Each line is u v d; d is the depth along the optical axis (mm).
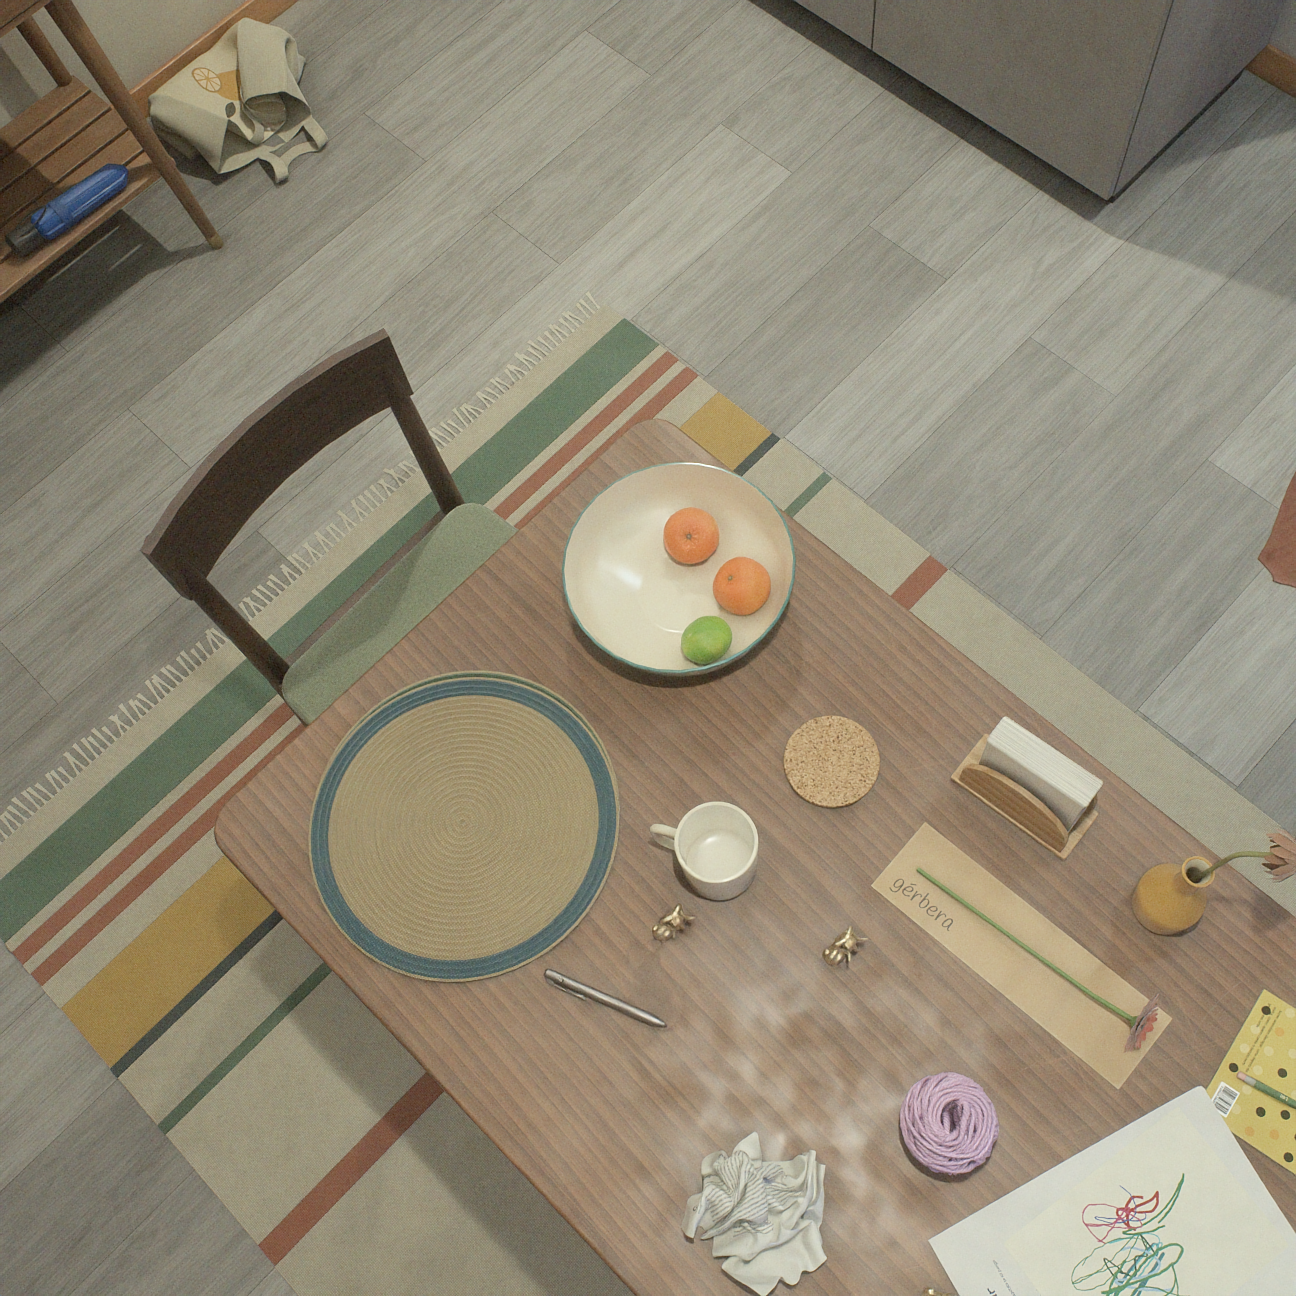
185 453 2606
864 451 2502
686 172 2766
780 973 1427
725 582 1532
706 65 2865
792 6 2908
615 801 1501
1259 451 2445
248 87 2802
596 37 2916
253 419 1664
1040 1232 1317
